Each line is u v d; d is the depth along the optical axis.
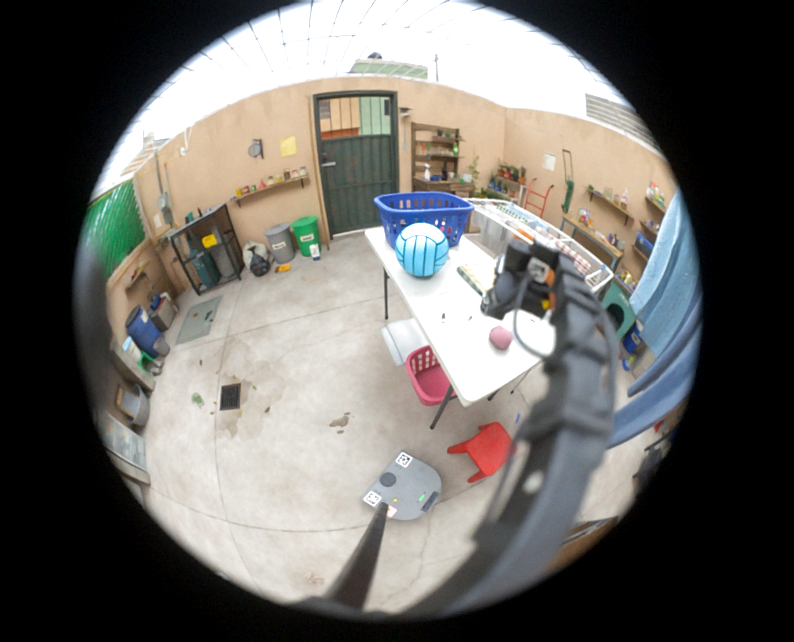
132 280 0.992
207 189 1.588
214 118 0.971
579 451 0.056
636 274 0.998
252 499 0.625
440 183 2.241
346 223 2.850
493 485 0.729
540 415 0.106
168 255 1.762
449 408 1.138
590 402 0.076
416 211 0.807
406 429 1.060
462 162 2.525
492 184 2.759
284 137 1.633
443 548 0.469
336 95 1.478
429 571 0.340
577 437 0.063
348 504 0.718
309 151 1.884
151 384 0.950
